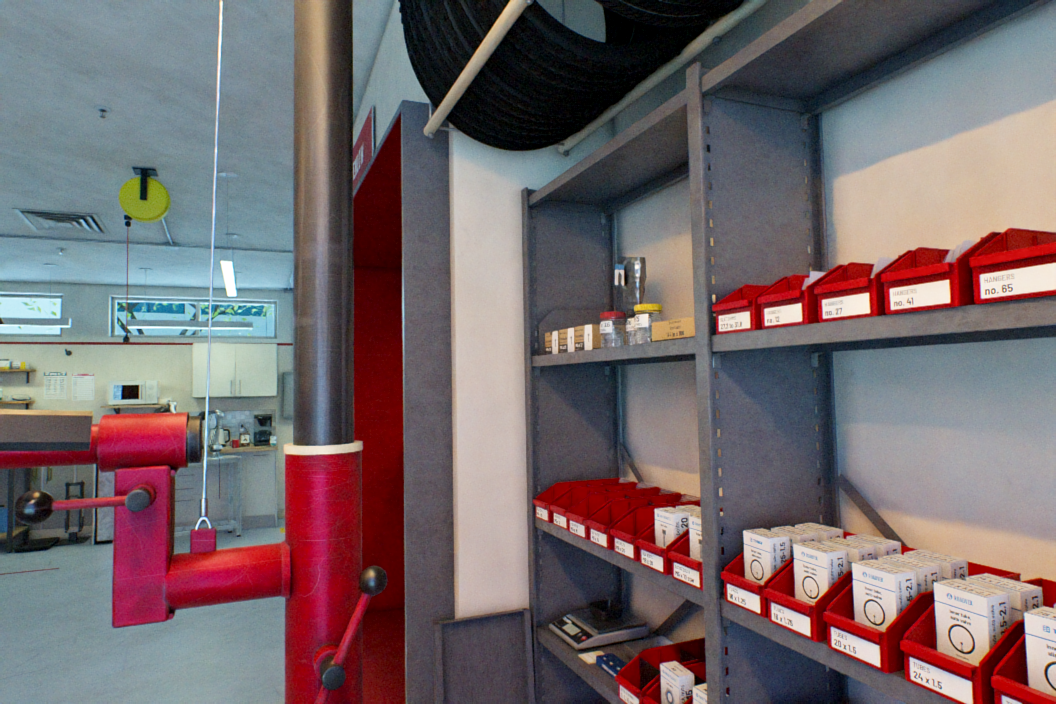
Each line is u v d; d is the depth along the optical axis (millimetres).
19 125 3925
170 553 654
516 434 2127
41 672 3791
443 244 2125
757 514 1339
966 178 1187
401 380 4897
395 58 2952
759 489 1344
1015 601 883
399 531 4824
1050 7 1063
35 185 4791
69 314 7478
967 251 853
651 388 2111
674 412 1996
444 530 2070
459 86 1701
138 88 3595
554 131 1933
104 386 7564
